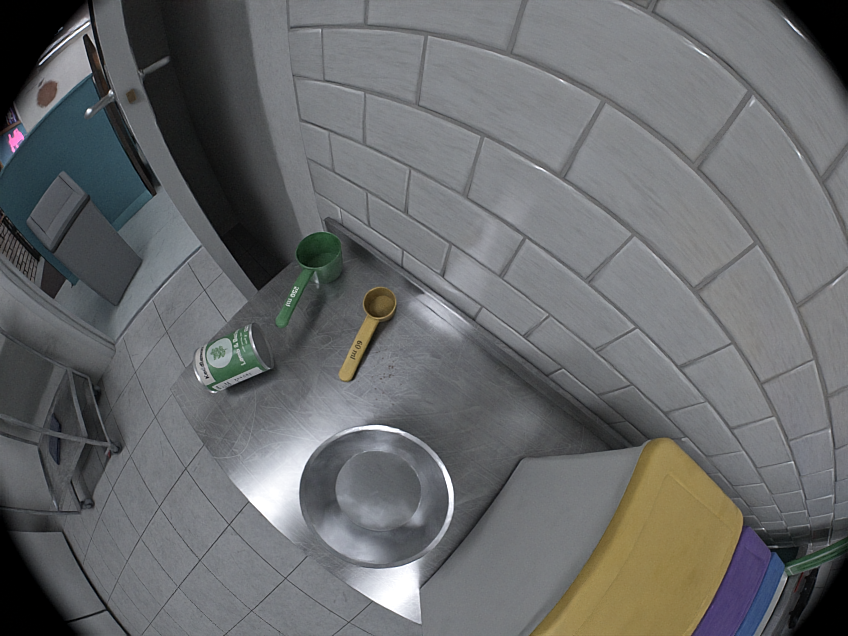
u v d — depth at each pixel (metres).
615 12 0.061
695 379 0.209
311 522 0.254
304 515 0.254
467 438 0.384
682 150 0.104
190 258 1.090
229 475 0.299
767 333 0.116
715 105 0.065
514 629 0.108
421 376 0.414
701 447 0.254
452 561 0.281
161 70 0.326
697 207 0.121
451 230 0.316
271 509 0.293
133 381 0.775
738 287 0.125
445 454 0.370
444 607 0.193
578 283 0.251
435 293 0.431
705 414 0.221
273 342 0.399
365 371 0.404
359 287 0.462
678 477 0.136
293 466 0.328
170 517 0.584
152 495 0.595
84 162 0.496
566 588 0.111
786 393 0.111
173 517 0.589
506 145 0.194
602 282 0.229
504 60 0.133
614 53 0.086
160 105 0.437
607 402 0.352
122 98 0.100
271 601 0.547
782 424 0.122
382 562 0.246
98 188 0.726
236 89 0.327
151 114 0.163
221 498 0.700
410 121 0.226
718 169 0.091
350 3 0.128
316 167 0.384
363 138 0.280
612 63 0.092
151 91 0.357
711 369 0.186
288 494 0.308
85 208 0.478
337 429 0.362
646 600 0.091
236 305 1.036
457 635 0.137
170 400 0.802
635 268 0.194
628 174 0.145
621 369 0.288
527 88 0.143
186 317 0.966
